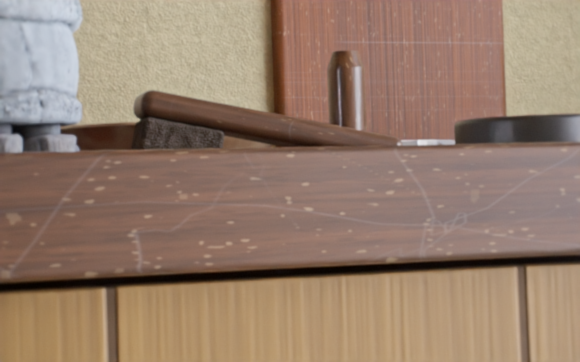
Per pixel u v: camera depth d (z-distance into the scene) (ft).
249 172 1.293
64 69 1.456
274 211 1.299
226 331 1.335
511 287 1.438
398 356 1.393
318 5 2.765
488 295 1.429
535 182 1.392
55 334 1.280
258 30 2.749
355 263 1.328
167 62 2.685
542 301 1.449
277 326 1.352
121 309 1.302
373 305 1.386
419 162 1.351
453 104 2.856
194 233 1.273
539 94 2.953
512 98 2.931
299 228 1.307
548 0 2.969
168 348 1.315
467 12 2.874
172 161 1.269
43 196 1.228
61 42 1.458
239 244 1.287
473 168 1.370
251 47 2.743
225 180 1.285
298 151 1.310
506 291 1.436
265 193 1.297
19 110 1.417
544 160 1.396
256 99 2.742
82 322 1.289
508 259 2.876
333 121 2.428
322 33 2.766
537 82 2.952
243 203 1.289
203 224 1.276
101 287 1.298
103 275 1.246
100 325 1.294
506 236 1.379
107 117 2.642
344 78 2.420
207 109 1.881
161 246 1.262
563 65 2.975
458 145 1.368
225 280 1.343
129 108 2.657
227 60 2.726
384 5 2.813
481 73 2.880
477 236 1.368
